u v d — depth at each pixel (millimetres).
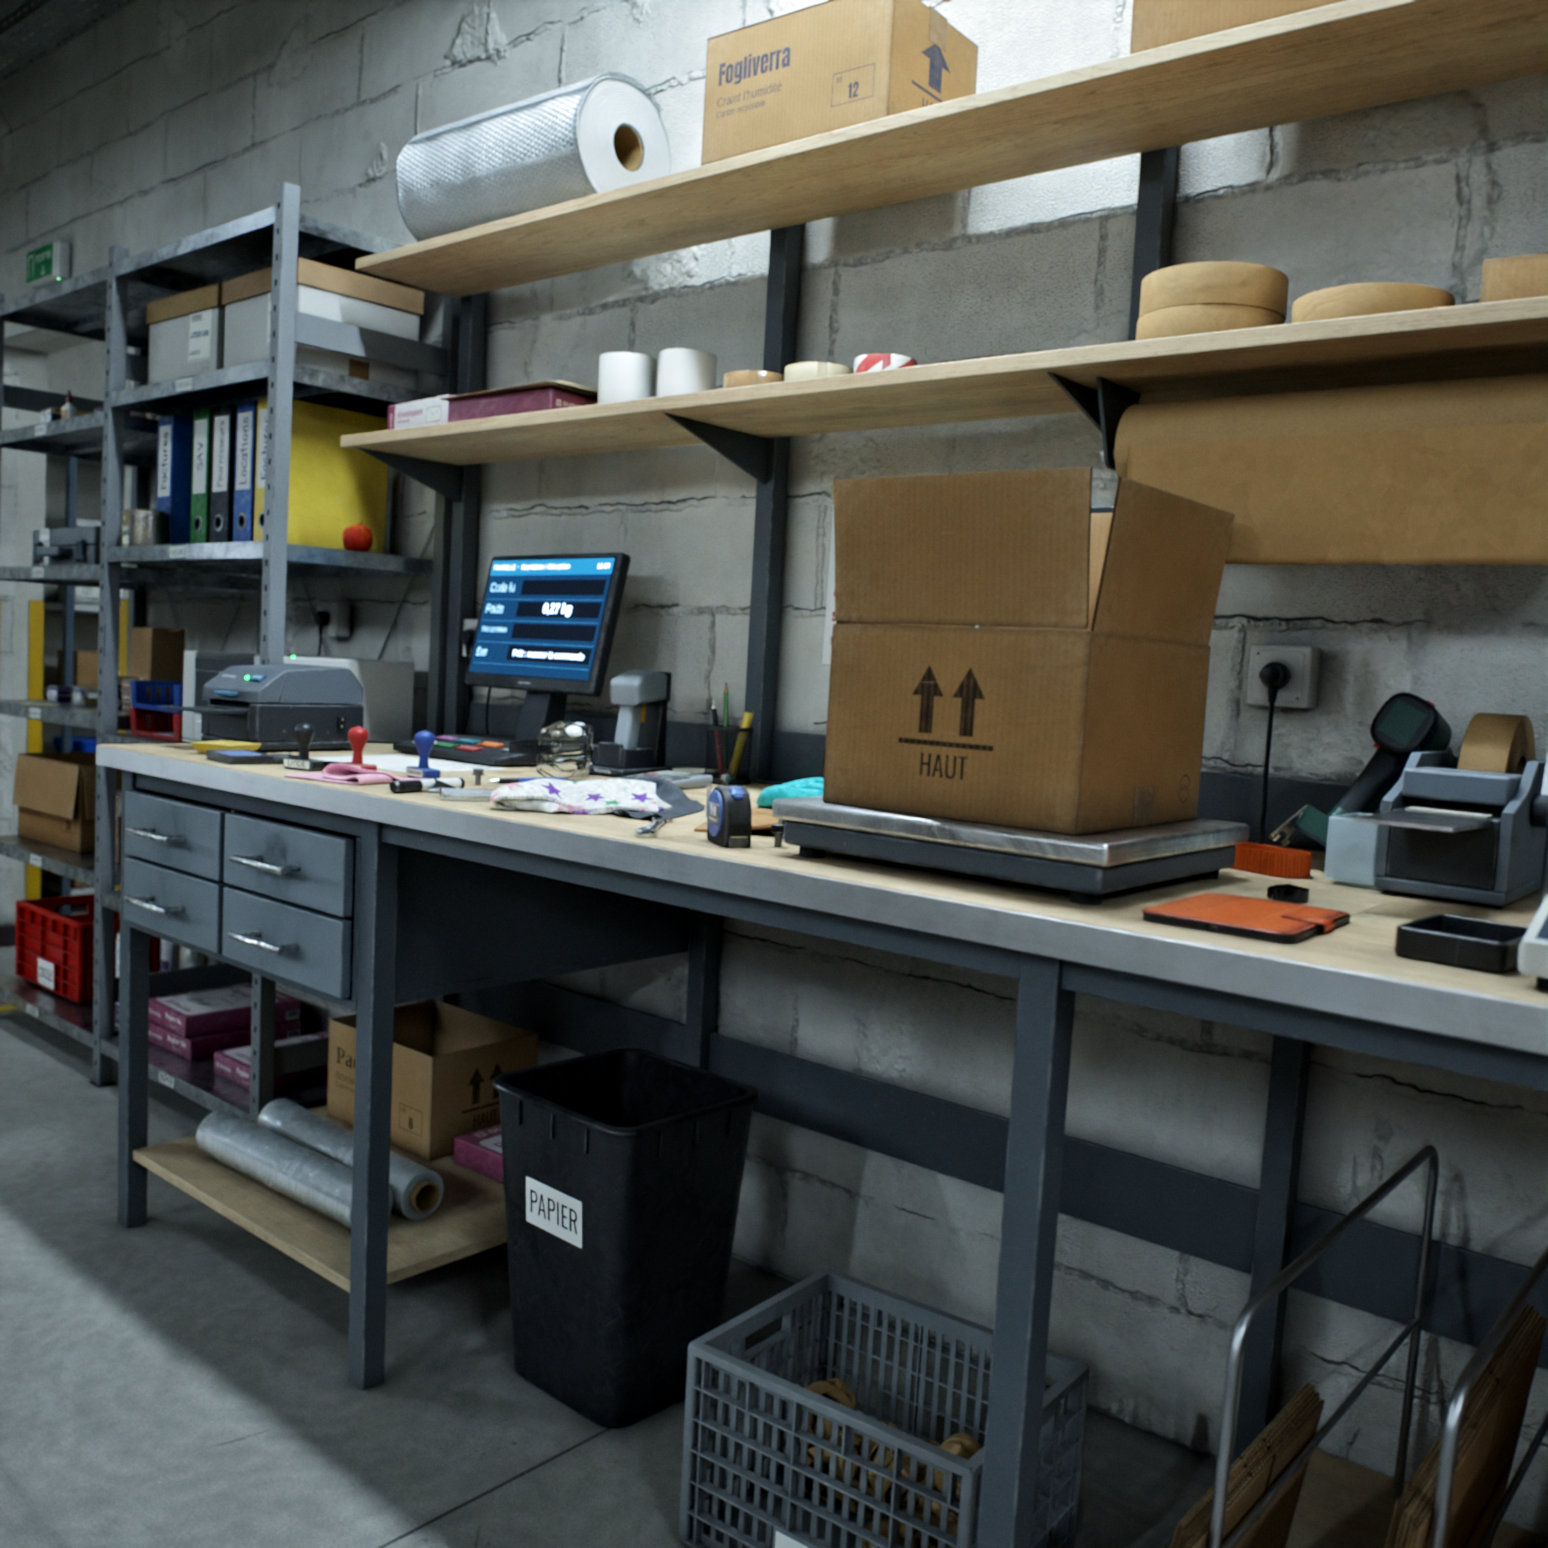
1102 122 1813
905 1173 2281
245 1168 2367
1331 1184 1826
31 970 3728
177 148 3831
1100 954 1166
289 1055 2835
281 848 2070
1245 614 1885
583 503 2755
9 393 3666
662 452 2607
